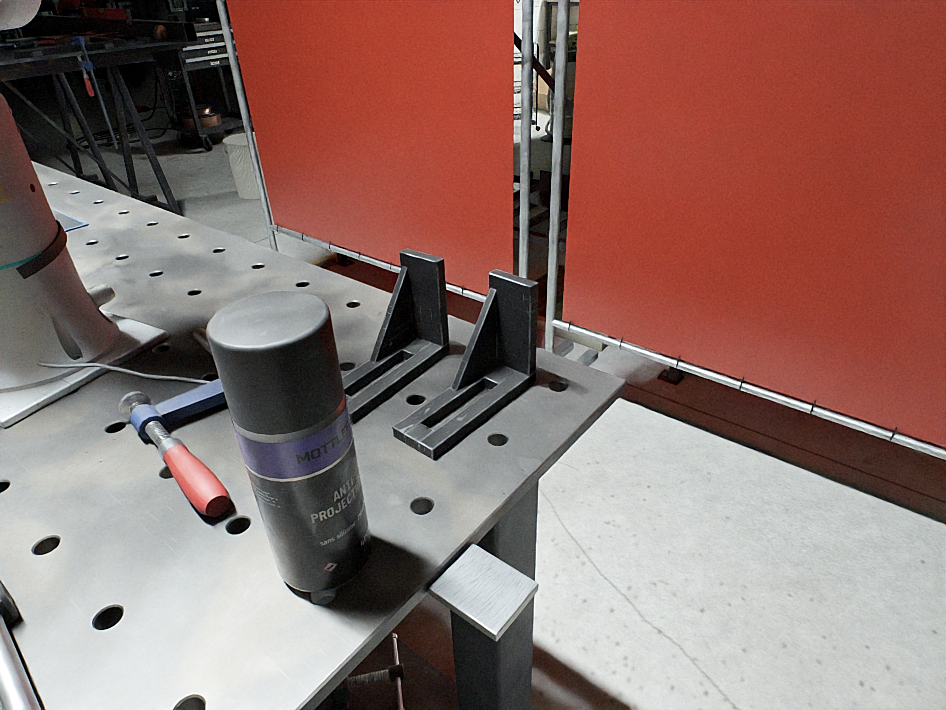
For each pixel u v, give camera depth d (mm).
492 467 522
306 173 2301
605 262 1656
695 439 1822
